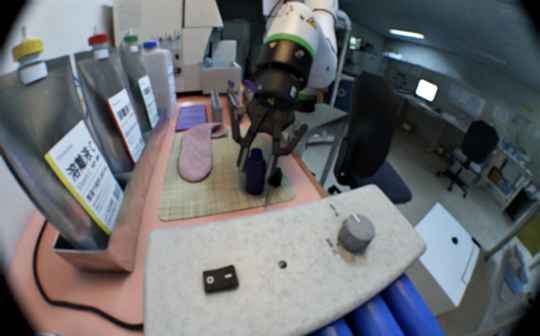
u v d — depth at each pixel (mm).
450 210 1325
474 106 1782
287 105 277
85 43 289
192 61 597
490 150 1077
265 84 256
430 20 2044
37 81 57
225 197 274
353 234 105
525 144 1561
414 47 4358
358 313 91
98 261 118
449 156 2192
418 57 4349
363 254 108
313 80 406
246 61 5384
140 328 98
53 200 78
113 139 200
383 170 1005
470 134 1277
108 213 151
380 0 2231
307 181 330
